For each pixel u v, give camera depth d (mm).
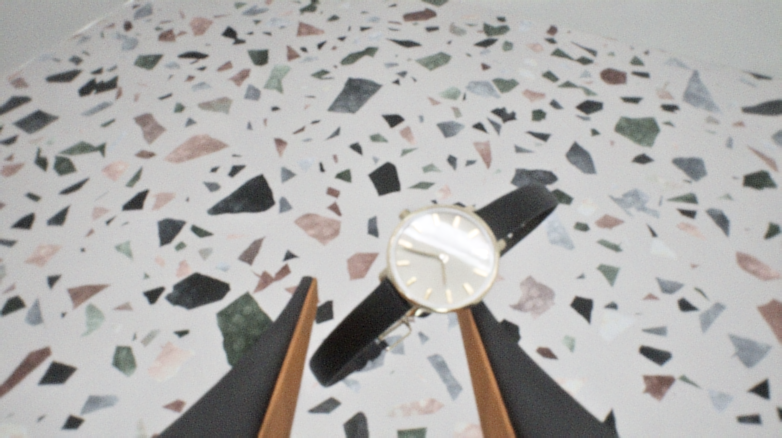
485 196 448
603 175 462
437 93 544
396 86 553
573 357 351
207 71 578
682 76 558
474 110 525
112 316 378
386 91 548
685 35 568
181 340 364
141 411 332
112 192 459
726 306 374
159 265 407
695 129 501
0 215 444
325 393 338
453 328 367
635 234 419
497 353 108
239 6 673
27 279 400
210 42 617
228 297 387
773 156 475
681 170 465
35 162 487
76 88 562
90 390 341
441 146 491
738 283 387
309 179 465
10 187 466
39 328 372
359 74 569
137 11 670
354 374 346
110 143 502
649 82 551
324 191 455
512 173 466
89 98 550
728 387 335
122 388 342
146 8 675
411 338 362
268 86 558
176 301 385
